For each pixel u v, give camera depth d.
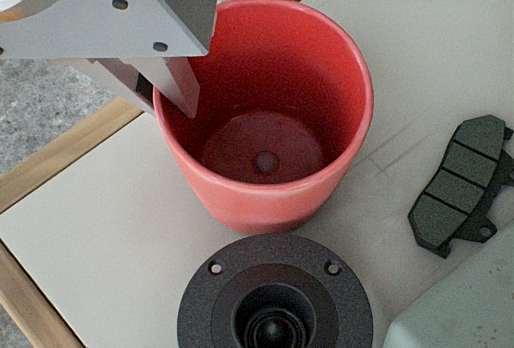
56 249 0.589
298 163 0.599
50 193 0.603
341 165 0.502
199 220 0.595
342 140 0.564
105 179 0.607
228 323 0.525
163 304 0.575
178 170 0.609
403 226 0.593
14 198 0.602
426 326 0.488
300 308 0.544
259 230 0.572
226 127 0.610
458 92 0.628
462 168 0.595
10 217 0.597
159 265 0.584
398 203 0.599
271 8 0.544
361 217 0.595
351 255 0.586
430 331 0.487
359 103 0.528
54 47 0.459
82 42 0.450
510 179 0.599
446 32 0.646
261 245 0.544
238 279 0.535
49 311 0.574
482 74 0.633
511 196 0.600
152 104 0.535
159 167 0.610
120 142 0.617
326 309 0.528
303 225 0.594
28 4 0.396
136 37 0.437
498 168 0.602
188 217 0.596
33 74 1.620
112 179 0.607
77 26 0.435
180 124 0.558
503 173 0.600
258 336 0.548
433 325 0.488
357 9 0.654
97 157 0.613
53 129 1.580
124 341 0.567
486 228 0.592
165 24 0.422
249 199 0.507
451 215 0.583
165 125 0.510
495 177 0.599
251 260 0.540
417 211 0.585
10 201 0.601
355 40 0.644
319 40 0.548
